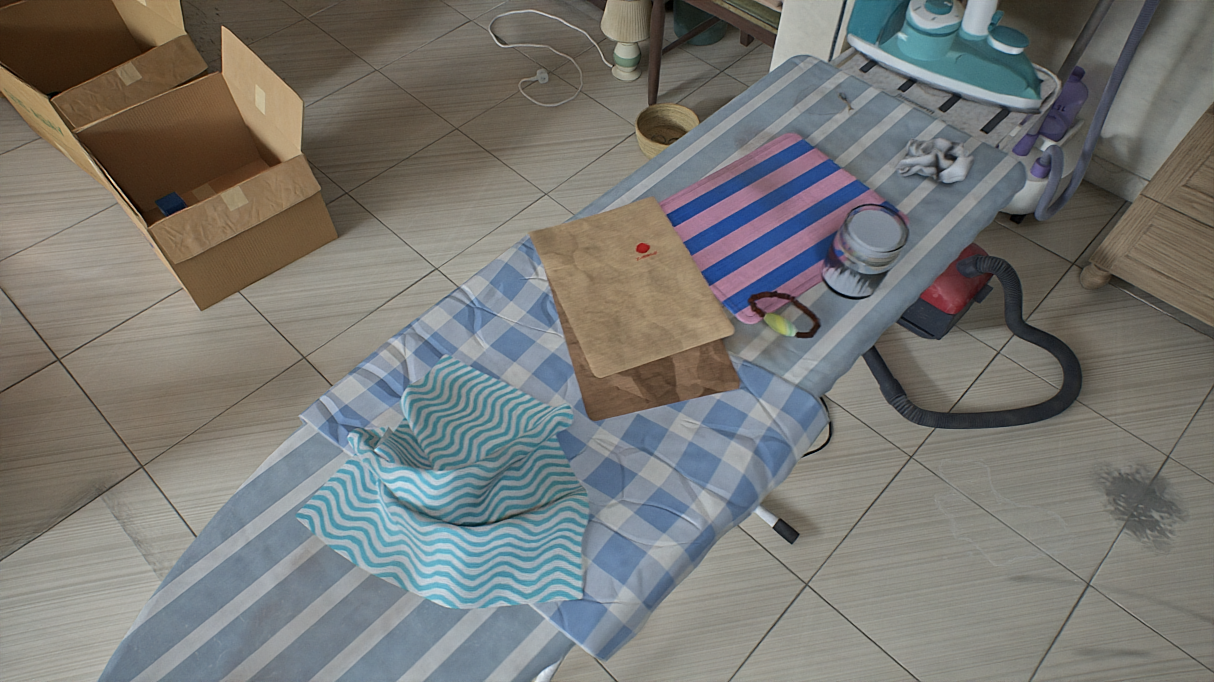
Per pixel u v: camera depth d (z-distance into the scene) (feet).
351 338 6.425
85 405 6.028
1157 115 6.909
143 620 2.234
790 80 3.728
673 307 2.904
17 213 7.185
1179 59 6.567
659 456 2.545
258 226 6.414
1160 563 5.419
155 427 5.923
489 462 2.302
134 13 7.650
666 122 7.959
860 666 4.988
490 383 2.697
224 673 2.153
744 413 2.644
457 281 6.799
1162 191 5.873
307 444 2.561
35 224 7.111
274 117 6.436
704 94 8.366
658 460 2.536
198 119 7.002
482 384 2.695
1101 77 7.037
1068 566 5.394
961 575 5.340
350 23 9.009
